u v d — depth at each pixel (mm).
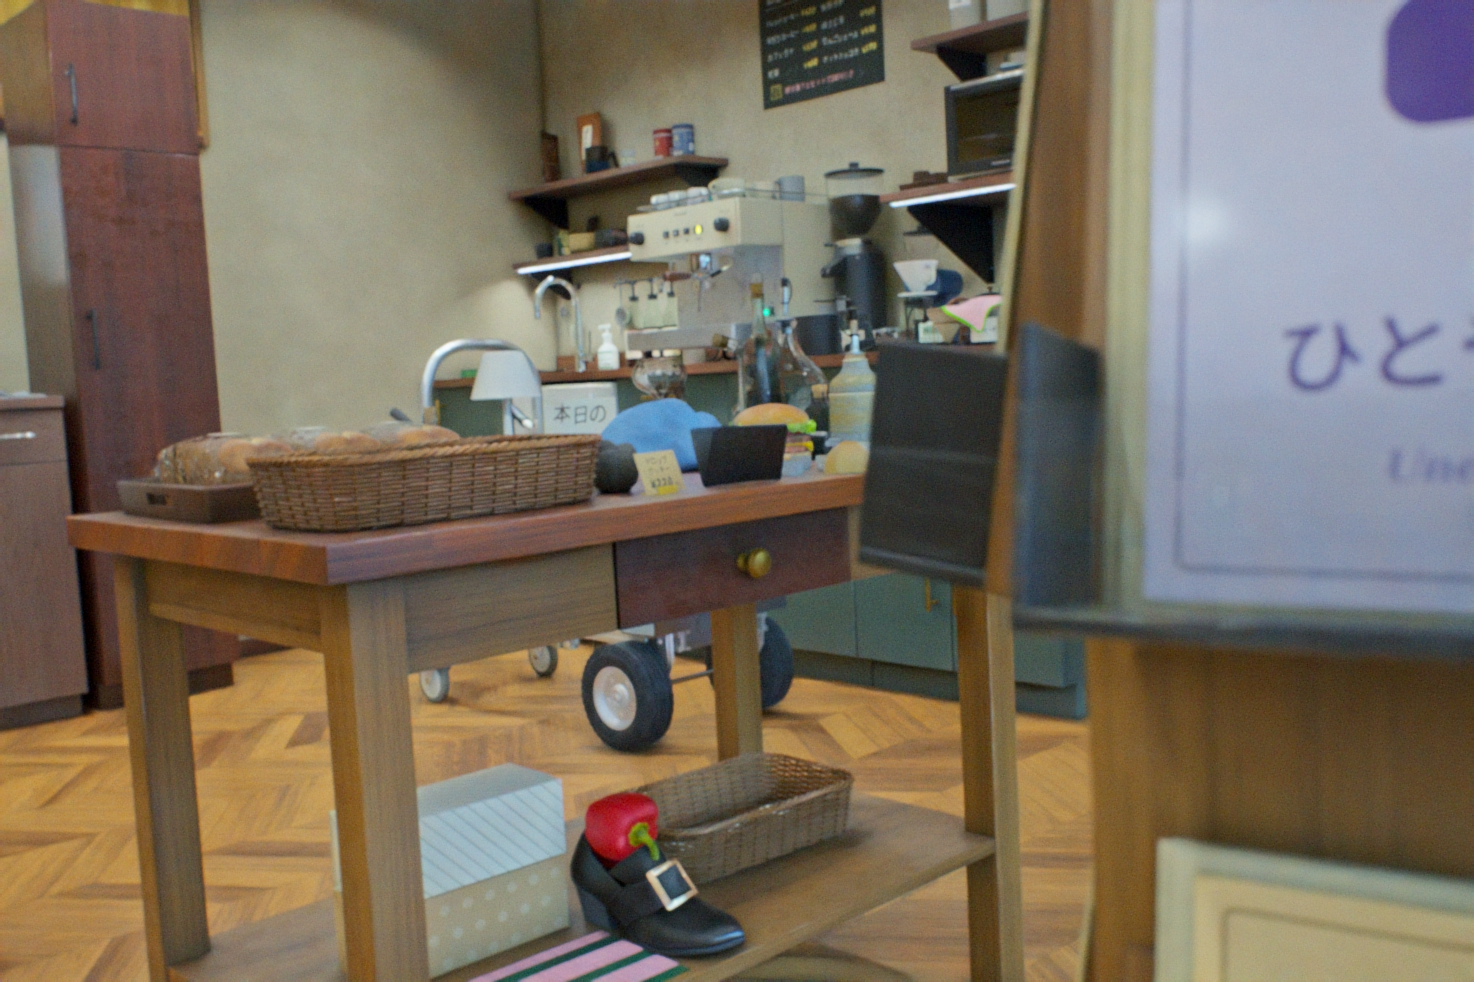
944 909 2204
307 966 1573
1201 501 226
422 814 1523
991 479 283
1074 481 233
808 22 4433
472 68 5236
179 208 4016
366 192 4942
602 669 3253
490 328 5317
